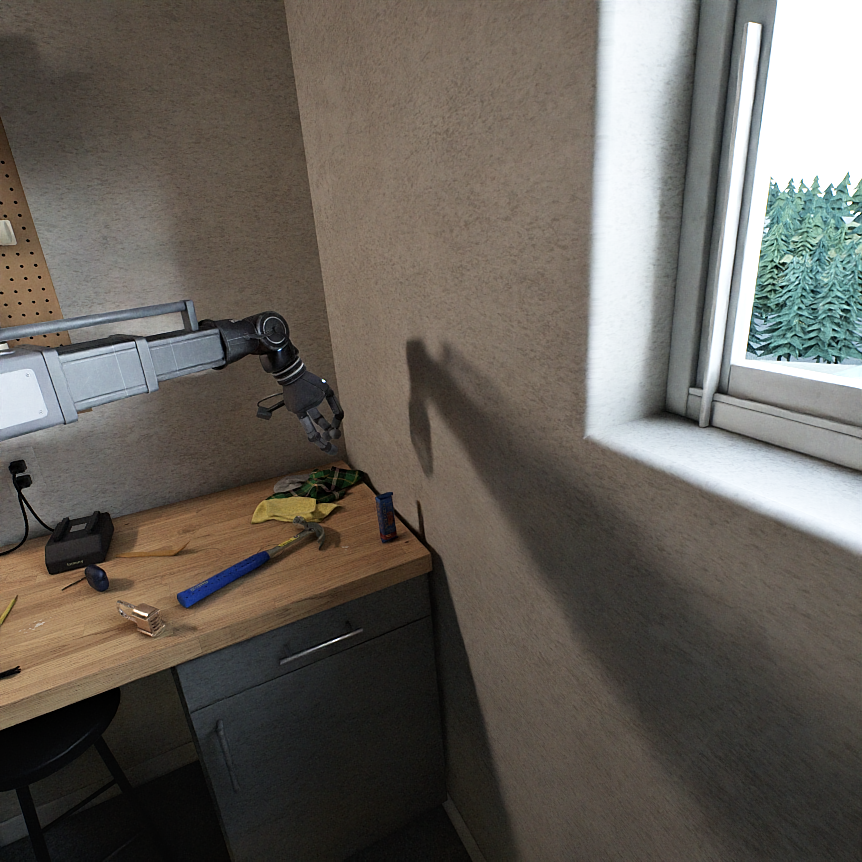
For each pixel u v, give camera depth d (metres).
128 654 0.904
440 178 0.797
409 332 1.024
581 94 0.525
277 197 1.359
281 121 1.314
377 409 1.296
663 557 0.564
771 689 0.482
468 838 1.376
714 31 0.524
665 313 0.635
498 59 0.622
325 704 1.142
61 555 1.150
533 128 0.596
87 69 1.122
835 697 0.430
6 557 1.232
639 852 0.723
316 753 1.169
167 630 0.955
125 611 1.014
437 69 0.740
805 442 0.533
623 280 0.590
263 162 1.322
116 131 1.173
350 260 1.232
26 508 1.298
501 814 1.154
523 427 0.746
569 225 0.579
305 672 1.094
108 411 1.320
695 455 0.557
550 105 0.565
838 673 0.423
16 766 1.041
